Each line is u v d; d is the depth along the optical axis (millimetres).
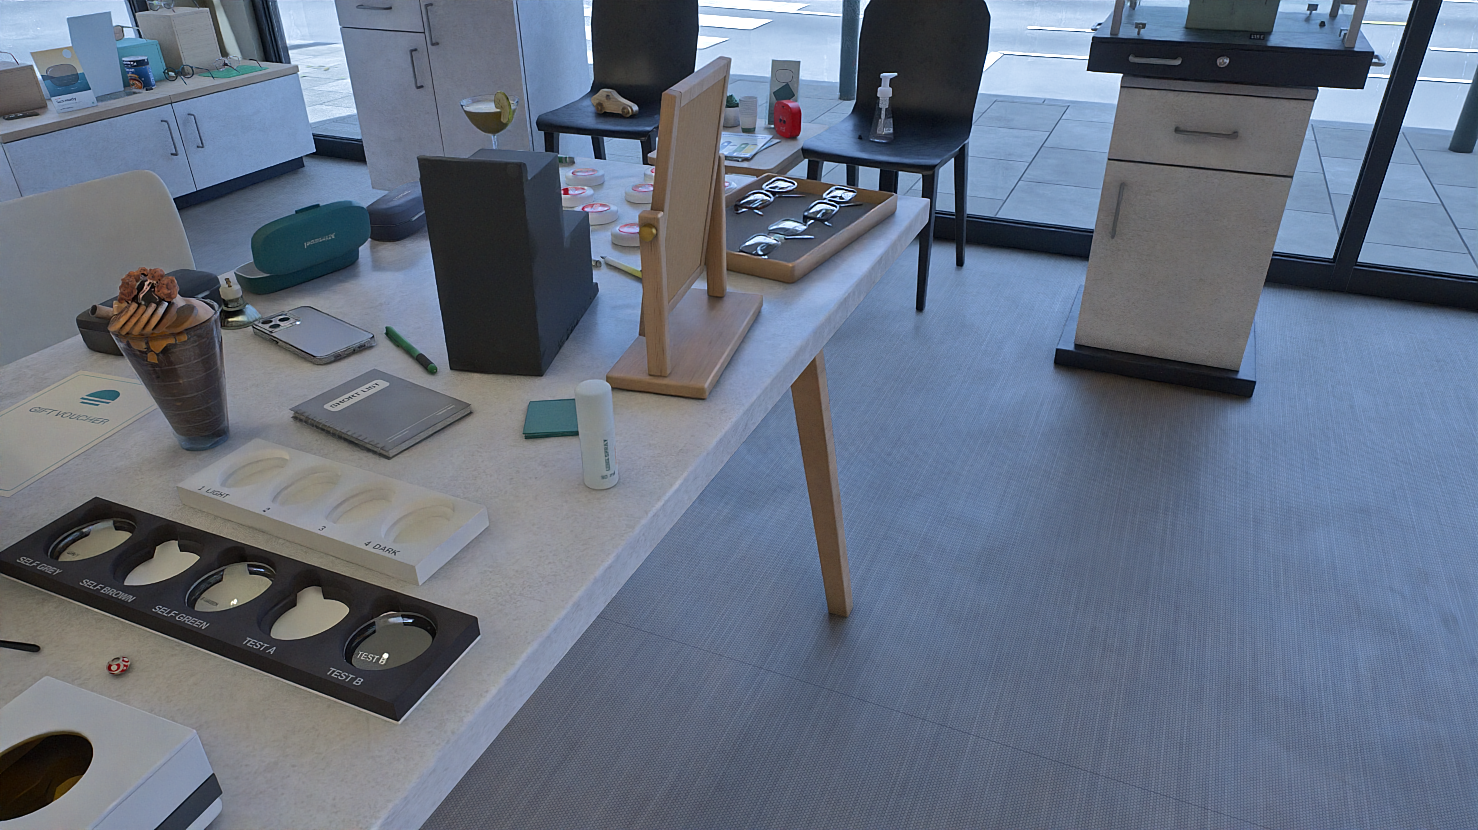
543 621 712
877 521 2069
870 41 3152
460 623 683
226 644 670
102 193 1601
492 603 730
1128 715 1599
